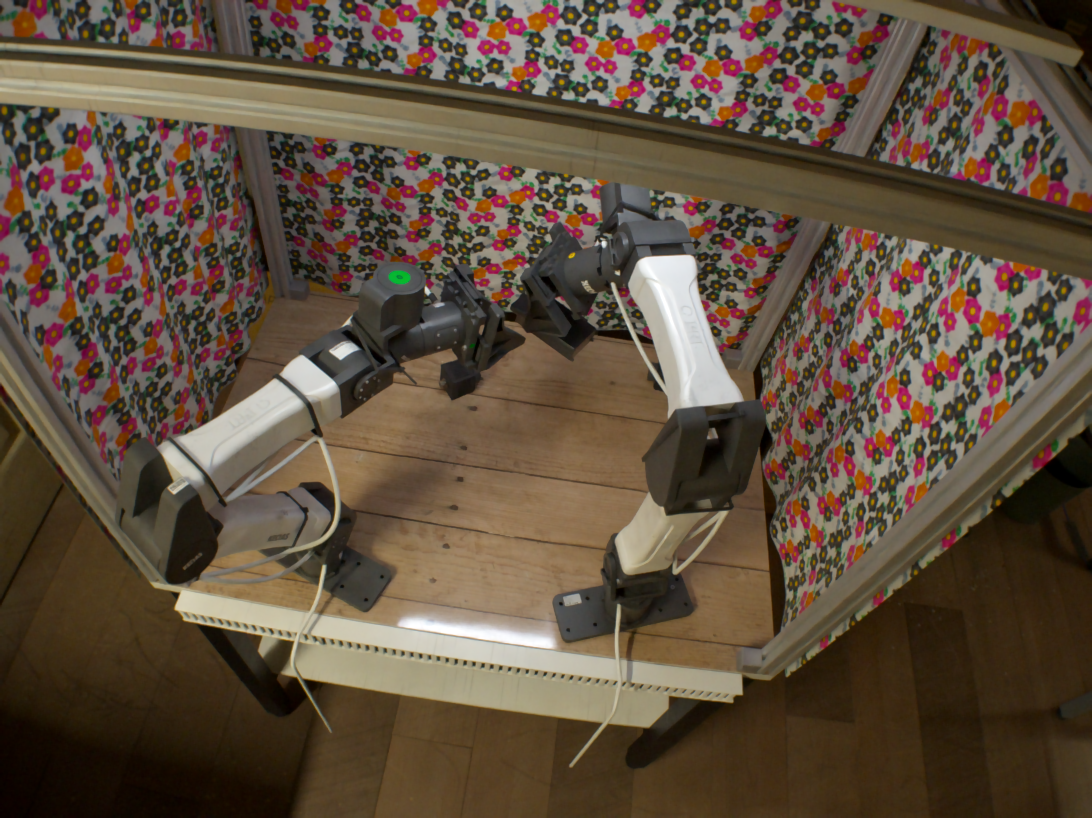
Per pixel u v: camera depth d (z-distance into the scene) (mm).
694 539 1133
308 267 1329
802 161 395
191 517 650
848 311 1020
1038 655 1946
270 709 1566
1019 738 1790
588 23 921
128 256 823
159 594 1746
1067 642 1981
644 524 855
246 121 386
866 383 934
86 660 1619
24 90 376
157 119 845
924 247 808
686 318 733
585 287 902
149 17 762
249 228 1211
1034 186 616
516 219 1201
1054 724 1822
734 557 1123
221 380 1173
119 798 1451
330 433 1164
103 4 678
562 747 1664
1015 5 628
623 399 1284
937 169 811
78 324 749
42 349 699
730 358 1342
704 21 907
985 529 2194
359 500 1099
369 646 982
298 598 994
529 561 1076
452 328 858
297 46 972
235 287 1181
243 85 368
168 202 896
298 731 1604
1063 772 1740
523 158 392
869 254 963
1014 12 612
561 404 1260
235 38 926
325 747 1592
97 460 758
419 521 1092
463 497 1126
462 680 1506
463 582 1042
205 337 1087
